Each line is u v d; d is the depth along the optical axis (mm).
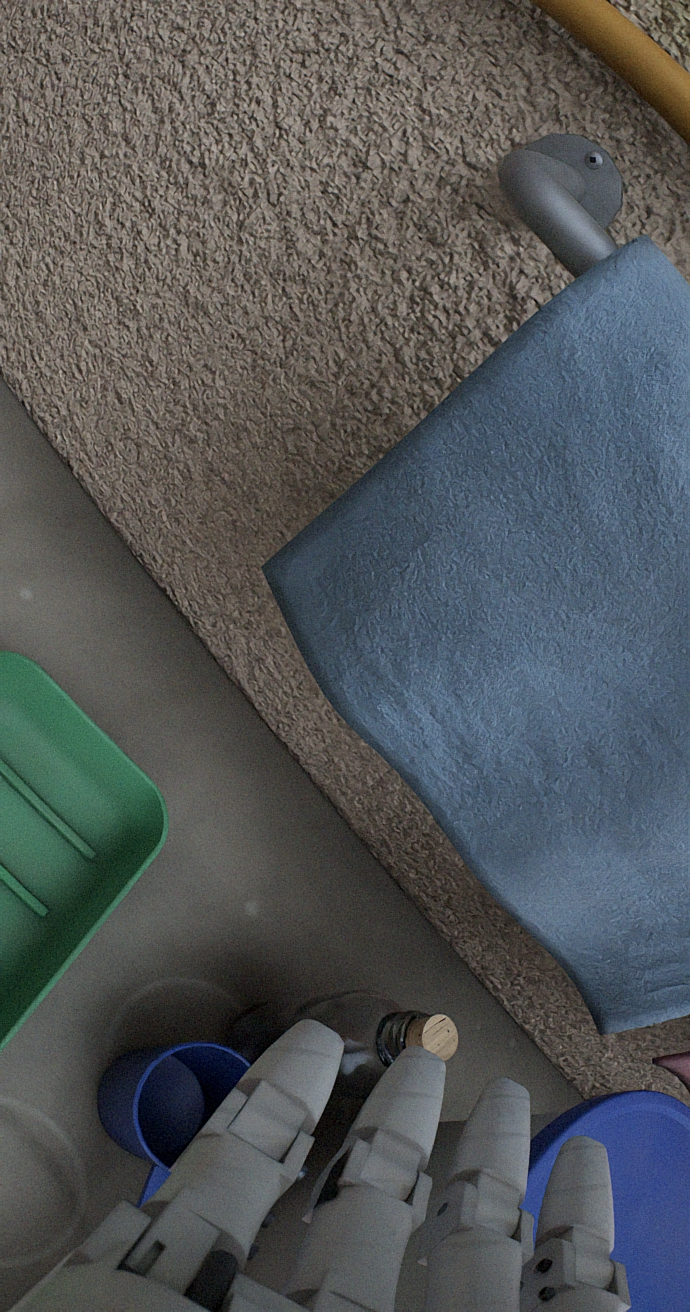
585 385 146
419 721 213
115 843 281
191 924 289
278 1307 56
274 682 348
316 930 321
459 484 174
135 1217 60
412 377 245
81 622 321
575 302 140
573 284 138
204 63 221
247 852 319
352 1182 88
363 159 214
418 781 227
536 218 144
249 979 292
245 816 327
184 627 352
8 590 306
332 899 333
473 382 163
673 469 145
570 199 140
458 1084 323
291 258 246
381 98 200
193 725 332
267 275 254
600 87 164
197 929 290
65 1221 202
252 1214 73
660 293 135
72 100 256
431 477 178
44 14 238
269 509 304
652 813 184
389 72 193
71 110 259
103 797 286
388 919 346
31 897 250
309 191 230
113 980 260
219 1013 277
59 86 255
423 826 339
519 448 162
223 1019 277
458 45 178
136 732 314
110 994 256
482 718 204
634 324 137
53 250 301
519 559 174
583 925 218
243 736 345
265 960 300
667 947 202
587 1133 176
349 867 347
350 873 345
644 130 165
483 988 360
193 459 314
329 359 258
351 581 203
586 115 171
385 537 192
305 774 357
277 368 271
